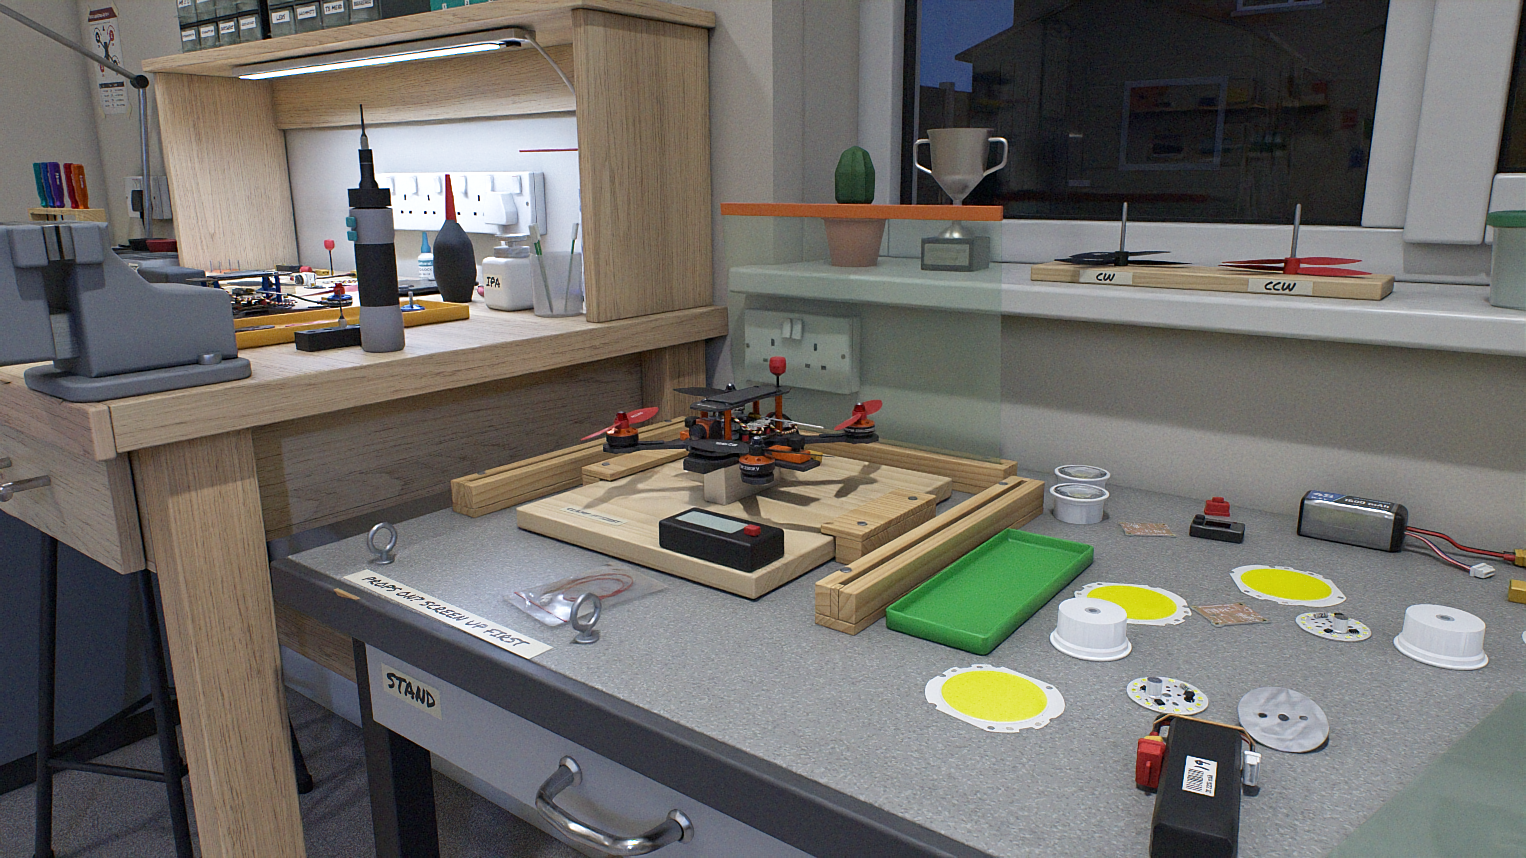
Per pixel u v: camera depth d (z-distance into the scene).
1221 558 0.799
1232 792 0.455
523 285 1.210
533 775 0.690
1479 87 0.884
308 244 1.812
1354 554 0.806
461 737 0.737
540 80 1.350
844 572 0.696
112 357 0.747
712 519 0.768
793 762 0.525
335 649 1.914
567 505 0.875
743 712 0.574
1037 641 0.659
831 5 1.209
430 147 1.546
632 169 1.116
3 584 1.745
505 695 0.639
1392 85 0.940
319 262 1.801
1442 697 0.585
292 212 1.814
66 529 0.874
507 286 1.197
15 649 1.773
